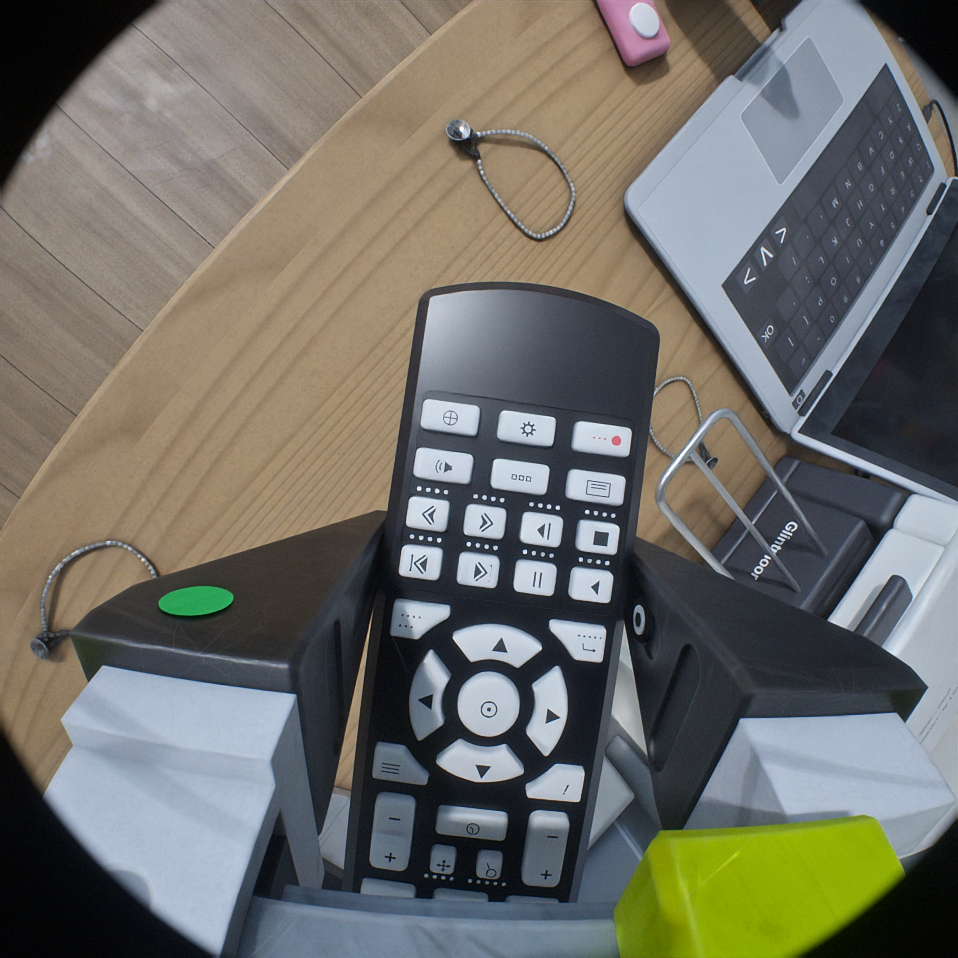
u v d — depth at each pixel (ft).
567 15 0.823
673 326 1.067
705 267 1.017
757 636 0.213
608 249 0.965
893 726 0.176
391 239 0.811
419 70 0.760
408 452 0.315
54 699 0.754
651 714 0.258
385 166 0.779
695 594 0.258
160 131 2.414
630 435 0.315
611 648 0.315
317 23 2.566
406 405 0.323
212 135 2.524
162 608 0.177
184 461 0.767
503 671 0.312
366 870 0.302
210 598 0.191
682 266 0.995
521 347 0.321
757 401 1.216
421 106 0.776
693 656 0.225
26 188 2.188
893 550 0.927
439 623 0.312
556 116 0.864
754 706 0.176
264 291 0.756
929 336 1.130
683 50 0.924
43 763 0.759
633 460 0.321
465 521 0.309
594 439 0.313
